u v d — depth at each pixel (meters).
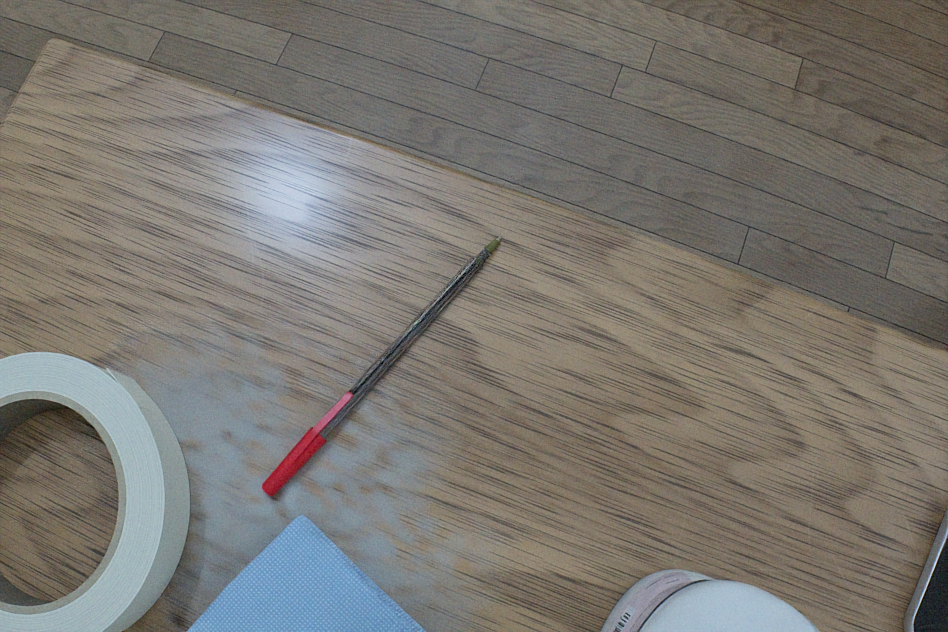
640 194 1.140
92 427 0.323
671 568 0.299
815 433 0.308
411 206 0.339
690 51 1.191
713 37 1.196
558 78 1.191
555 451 0.312
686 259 0.327
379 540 0.306
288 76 1.216
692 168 1.146
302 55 1.224
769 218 1.122
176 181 0.348
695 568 0.298
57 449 0.322
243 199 0.344
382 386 0.321
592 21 1.212
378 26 1.229
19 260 0.343
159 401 0.324
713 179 1.140
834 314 0.319
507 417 0.316
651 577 0.286
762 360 0.316
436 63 1.207
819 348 0.315
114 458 0.294
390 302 0.329
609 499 0.306
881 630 0.288
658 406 0.314
